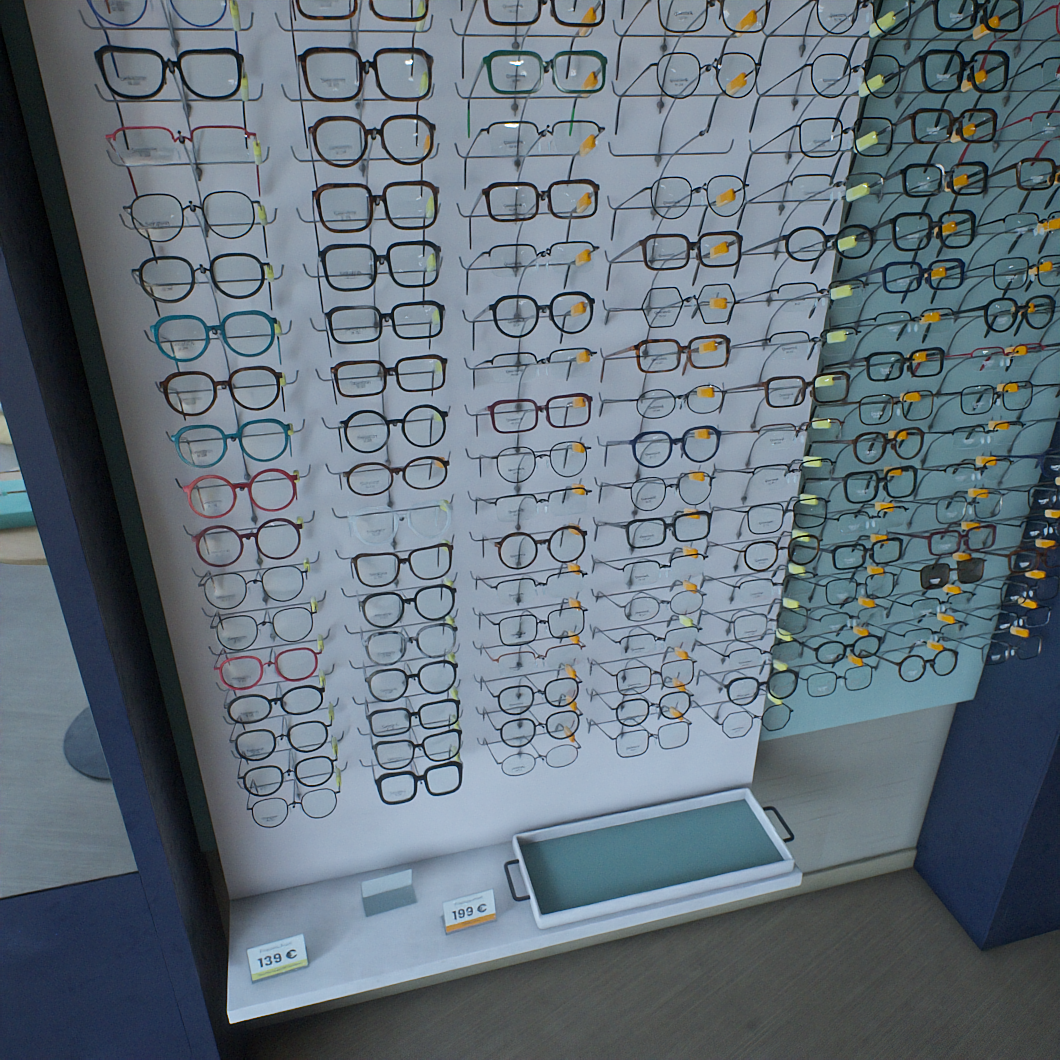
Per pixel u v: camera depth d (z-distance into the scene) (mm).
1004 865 1913
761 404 1382
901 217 1219
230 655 1333
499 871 1614
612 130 1135
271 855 1533
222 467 1199
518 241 1167
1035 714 1775
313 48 895
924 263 1409
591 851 1646
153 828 1246
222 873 1652
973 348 1510
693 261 1245
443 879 1598
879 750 2002
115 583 1179
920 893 2158
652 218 1200
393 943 1484
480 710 1510
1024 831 1843
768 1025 1866
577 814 1690
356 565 1171
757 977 1961
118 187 1017
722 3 974
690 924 2078
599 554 1429
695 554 1319
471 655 1453
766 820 1687
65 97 965
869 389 1491
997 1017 1884
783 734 1825
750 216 1237
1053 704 1727
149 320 1090
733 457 1413
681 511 1384
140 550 1278
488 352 1225
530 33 1058
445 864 1627
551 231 1172
